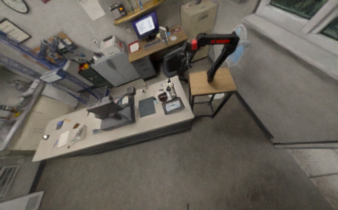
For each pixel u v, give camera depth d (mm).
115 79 2570
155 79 2556
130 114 999
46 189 2004
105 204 1577
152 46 1983
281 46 915
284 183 1147
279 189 1138
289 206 1065
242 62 1412
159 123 973
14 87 2058
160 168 1586
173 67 1587
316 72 754
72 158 2169
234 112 1651
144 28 1908
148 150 1773
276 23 913
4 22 1571
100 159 1964
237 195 1211
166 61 1450
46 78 1751
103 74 2356
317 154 1176
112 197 1594
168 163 1586
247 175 1265
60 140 1251
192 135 1675
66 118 1434
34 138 1940
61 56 1993
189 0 1789
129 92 773
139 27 1880
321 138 843
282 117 1105
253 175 1250
